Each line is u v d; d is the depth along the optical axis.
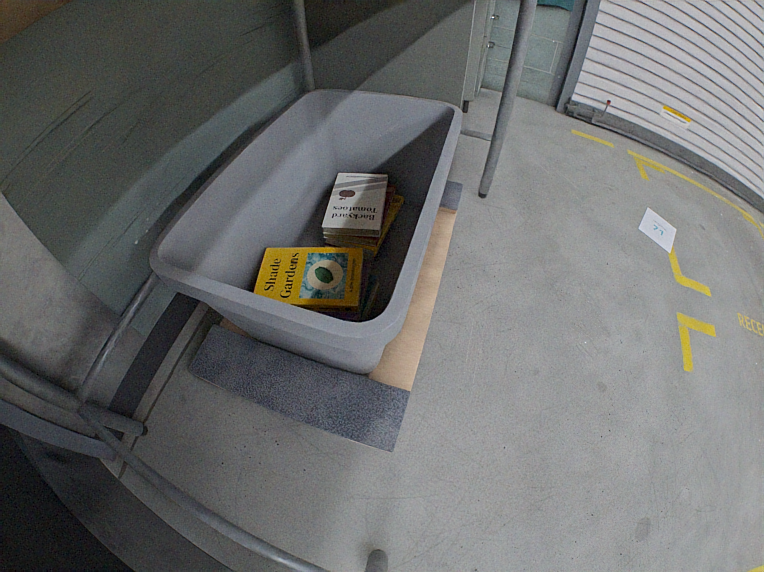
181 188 0.669
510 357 0.754
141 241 0.596
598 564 0.441
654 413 0.636
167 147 0.586
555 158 1.267
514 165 1.216
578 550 0.472
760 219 1.169
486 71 1.604
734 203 1.220
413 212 0.873
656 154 1.402
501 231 0.997
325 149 0.818
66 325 0.435
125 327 0.534
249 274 0.646
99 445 0.519
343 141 0.793
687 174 1.320
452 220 0.860
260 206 0.636
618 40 1.094
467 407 0.687
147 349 0.675
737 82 0.813
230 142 0.780
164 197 0.627
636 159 1.332
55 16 0.195
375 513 0.557
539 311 0.827
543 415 0.666
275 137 0.624
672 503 0.485
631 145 1.423
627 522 0.488
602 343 0.764
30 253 0.332
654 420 0.625
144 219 0.588
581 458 0.598
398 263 0.772
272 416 0.673
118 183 0.494
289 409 0.553
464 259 0.930
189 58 0.535
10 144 0.234
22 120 0.240
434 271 0.762
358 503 0.569
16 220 0.289
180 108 0.577
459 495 0.575
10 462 0.202
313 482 0.592
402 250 0.795
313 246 0.805
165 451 0.603
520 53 0.649
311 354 0.571
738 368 0.666
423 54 0.827
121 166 0.487
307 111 0.711
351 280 0.591
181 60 0.518
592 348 0.757
